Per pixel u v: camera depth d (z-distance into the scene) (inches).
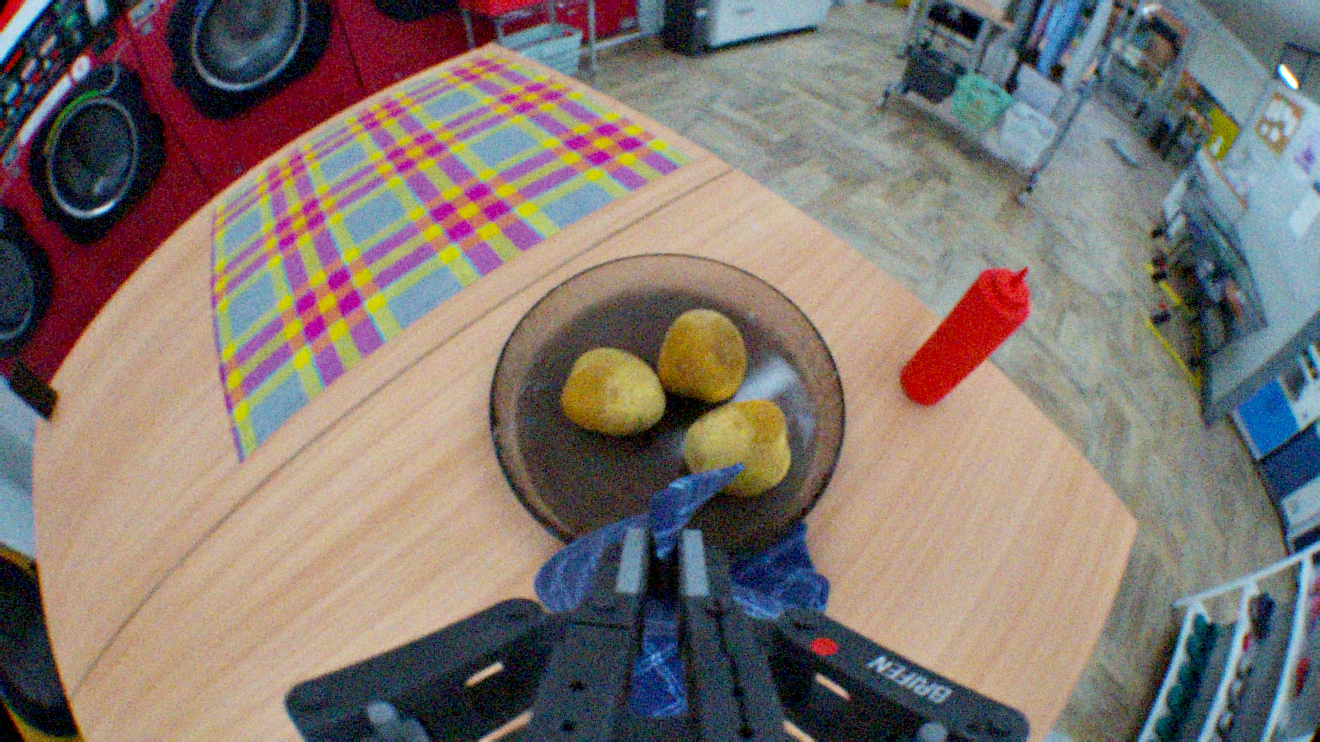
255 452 14.37
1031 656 11.44
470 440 15.57
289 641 10.77
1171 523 40.90
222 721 7.90
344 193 22.78
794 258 20.75
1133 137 134.15
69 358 15.07
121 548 10.19
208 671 8.94
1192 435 49.22
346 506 13.82
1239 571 32.33
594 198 22.29
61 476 10.40
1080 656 11.01
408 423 15.73
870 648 2.90
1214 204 59.63
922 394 16.50
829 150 78.43
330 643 11.11
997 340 12.69
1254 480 42.16
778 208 22.56
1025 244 69.97
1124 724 25.61
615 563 4.63
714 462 13.21
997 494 15.04
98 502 10.85
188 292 18.75
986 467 15.65
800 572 12.78
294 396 15.84
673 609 5.04
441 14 65.06
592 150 24.55
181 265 20.01
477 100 28.10
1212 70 77.64
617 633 3.20
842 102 90.43
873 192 72.53
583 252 20.44
